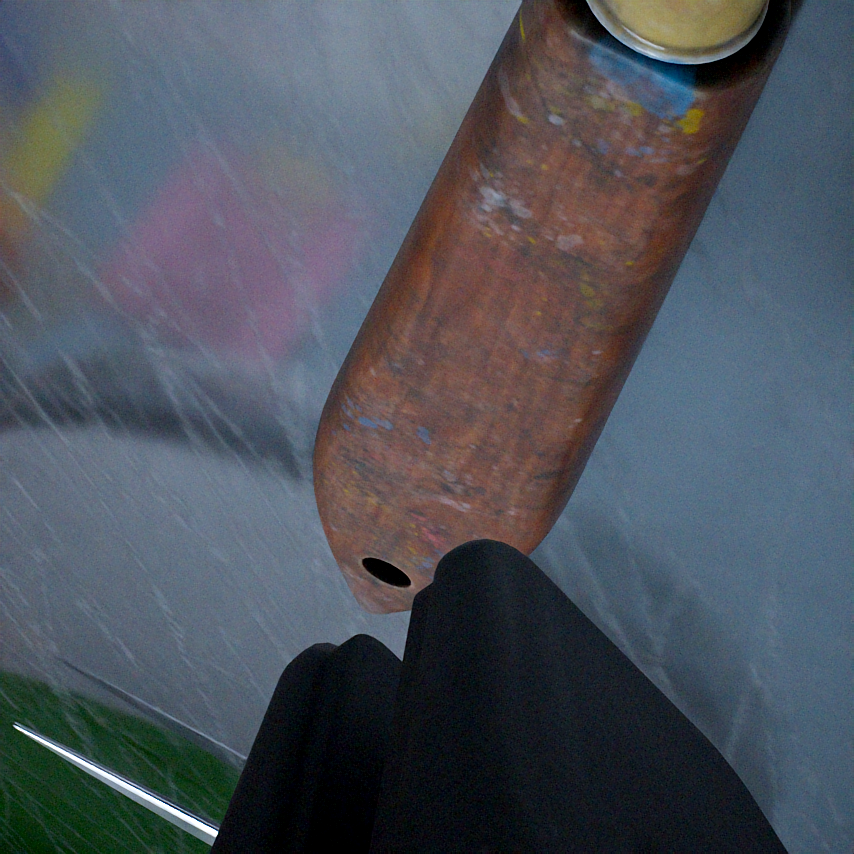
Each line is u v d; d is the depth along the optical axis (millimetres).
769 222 135
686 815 62
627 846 57
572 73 109
